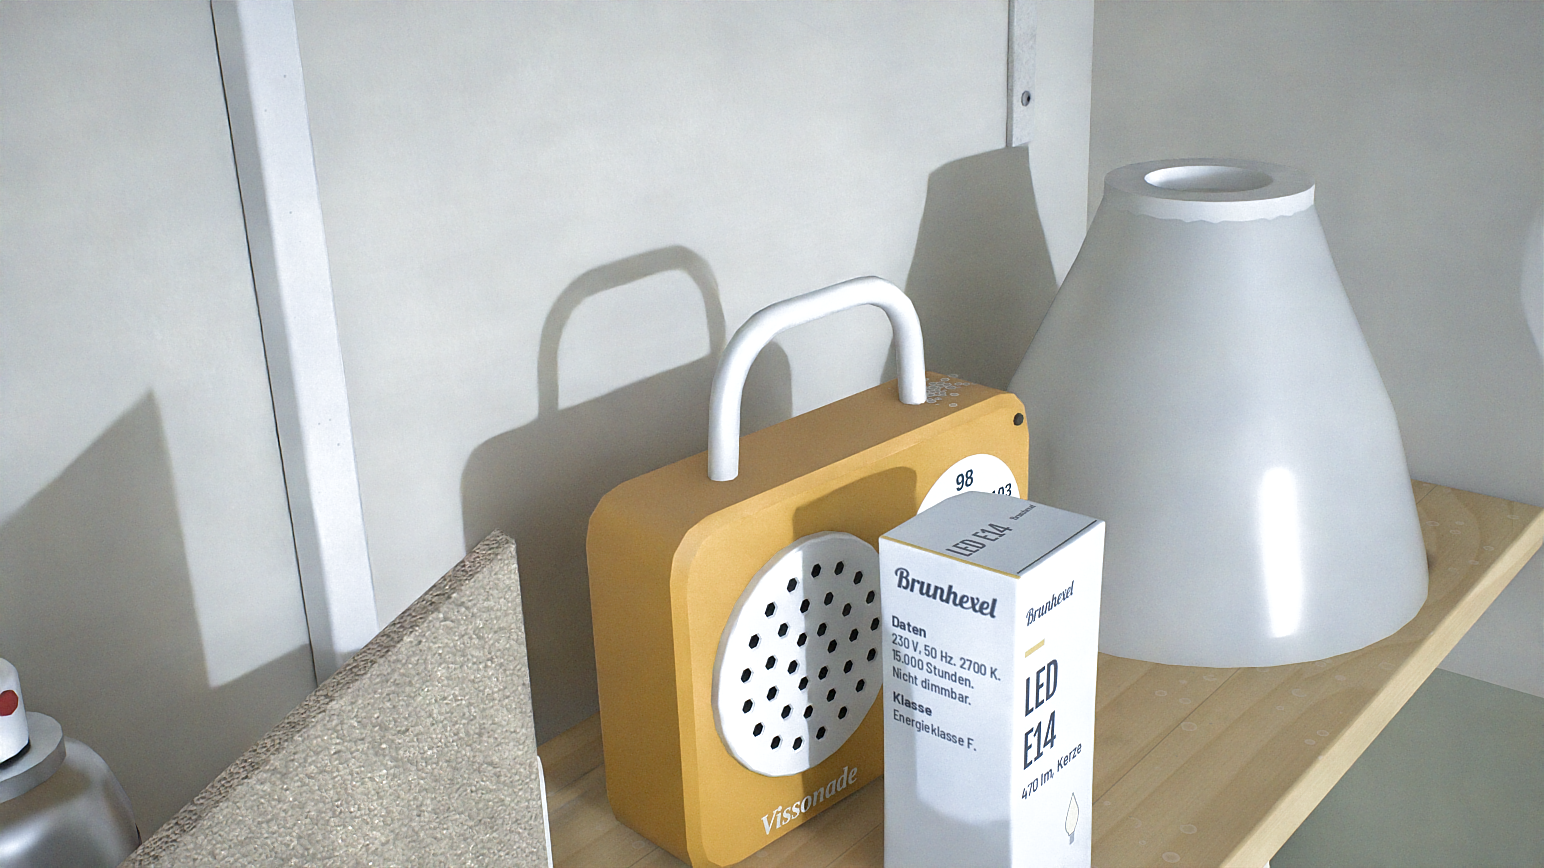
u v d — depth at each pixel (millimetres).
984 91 683
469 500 505
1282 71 692
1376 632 569
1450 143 657
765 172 583
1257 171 595
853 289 461
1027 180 725
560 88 499
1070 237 766
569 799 496
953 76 663
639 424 559
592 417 540
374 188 453
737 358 435
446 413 490
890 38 625
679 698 429
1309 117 691
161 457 419
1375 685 542
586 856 469
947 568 398
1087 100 752
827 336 633
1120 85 743
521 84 487
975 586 394
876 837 472
